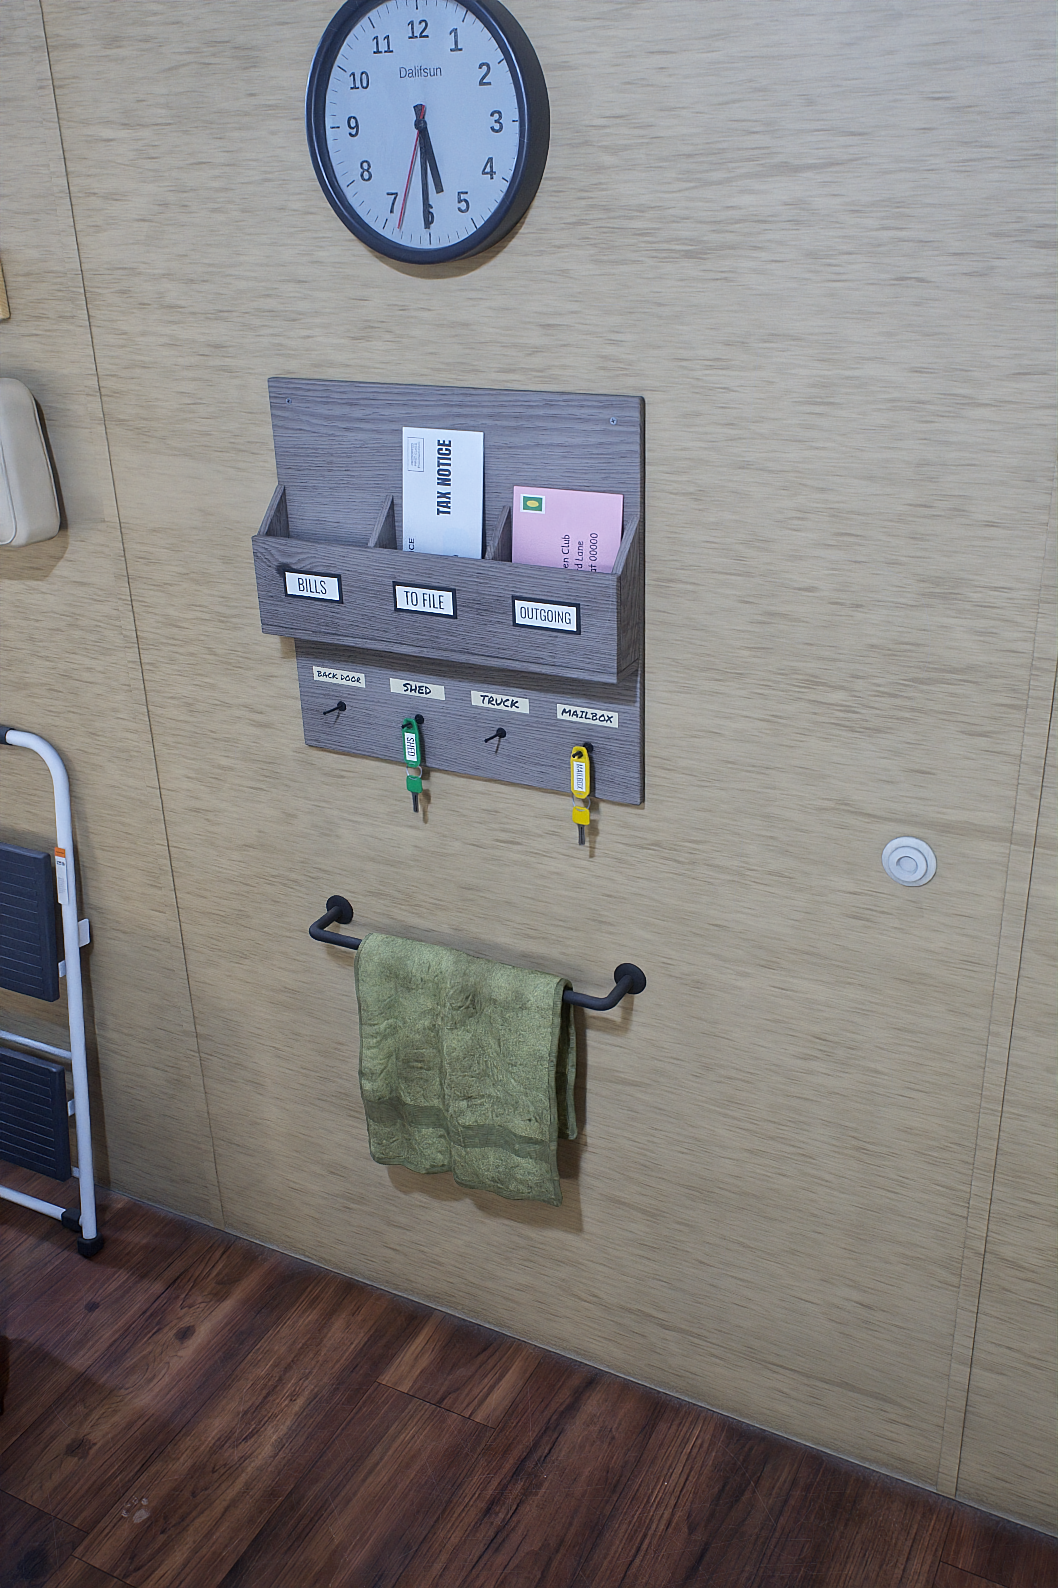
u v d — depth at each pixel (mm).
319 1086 2193
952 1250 1776
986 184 1313
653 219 1463
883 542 1480
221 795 2053
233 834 2072
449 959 1862
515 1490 1959
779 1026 1767
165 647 1993
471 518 1654
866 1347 1897
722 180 1417
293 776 1976
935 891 1603
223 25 1598
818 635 1551
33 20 1704
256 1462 2013
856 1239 1837
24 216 1822
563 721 1720
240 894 2112
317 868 2021
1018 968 1589
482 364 1610
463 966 1848
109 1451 2039
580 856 1806
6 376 1937
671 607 1618
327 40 1501
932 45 1291
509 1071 1874
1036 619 1440
